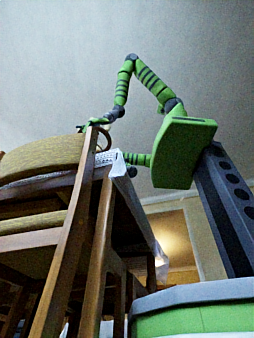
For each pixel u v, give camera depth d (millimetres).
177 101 1079
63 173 723
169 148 1037
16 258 634
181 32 2095
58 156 629
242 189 804
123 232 1126
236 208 722
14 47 2206
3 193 804
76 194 494
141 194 4065
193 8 1957
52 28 2079
